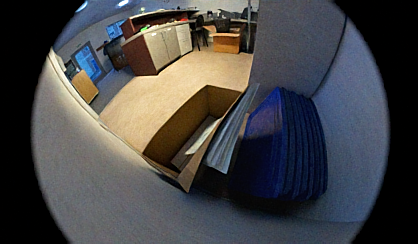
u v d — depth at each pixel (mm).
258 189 279
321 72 252
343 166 124
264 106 534
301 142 275
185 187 172
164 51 1136
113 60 1529
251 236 81
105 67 2577
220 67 1222
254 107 704
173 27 986
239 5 1099
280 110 350
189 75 1148
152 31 755
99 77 2509
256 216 216
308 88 373
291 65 339
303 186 195
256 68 458
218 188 521
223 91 436
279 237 72
